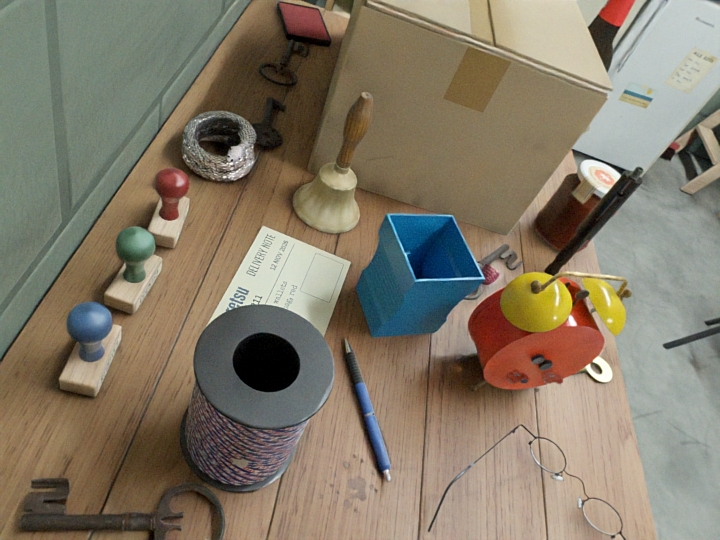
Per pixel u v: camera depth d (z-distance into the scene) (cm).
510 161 66.1
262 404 35.7
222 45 83.5
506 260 71.4
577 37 65.8
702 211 282.8
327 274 60.3
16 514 37.6
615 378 63.8
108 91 49.3
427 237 57.6
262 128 72.1
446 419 53.3
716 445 180.9
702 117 309.4
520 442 54.2
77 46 40.9
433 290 51.2
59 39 38.1
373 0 55.0
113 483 41.1
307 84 83.6
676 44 230.6
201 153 61.8
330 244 63.6
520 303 47.2
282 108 76.9
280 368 42.2
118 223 56.3
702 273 245.1
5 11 31.1
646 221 258.7
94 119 48.3
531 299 46.9
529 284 47.8
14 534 36.9
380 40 57.3
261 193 65.5
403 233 56.1
